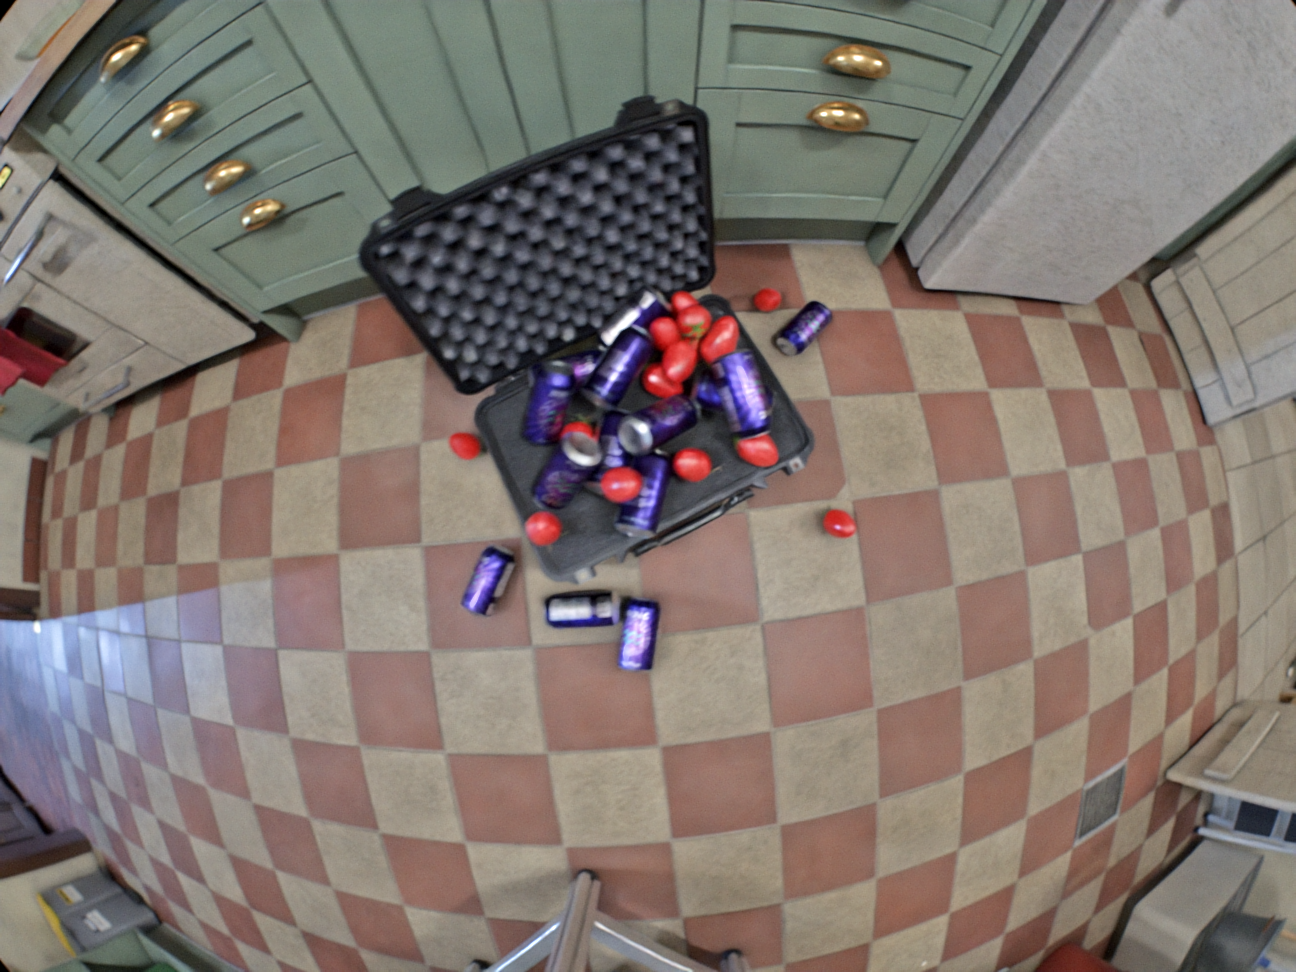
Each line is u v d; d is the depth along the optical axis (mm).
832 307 885
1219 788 425
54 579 771
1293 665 640
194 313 620
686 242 662
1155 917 404
